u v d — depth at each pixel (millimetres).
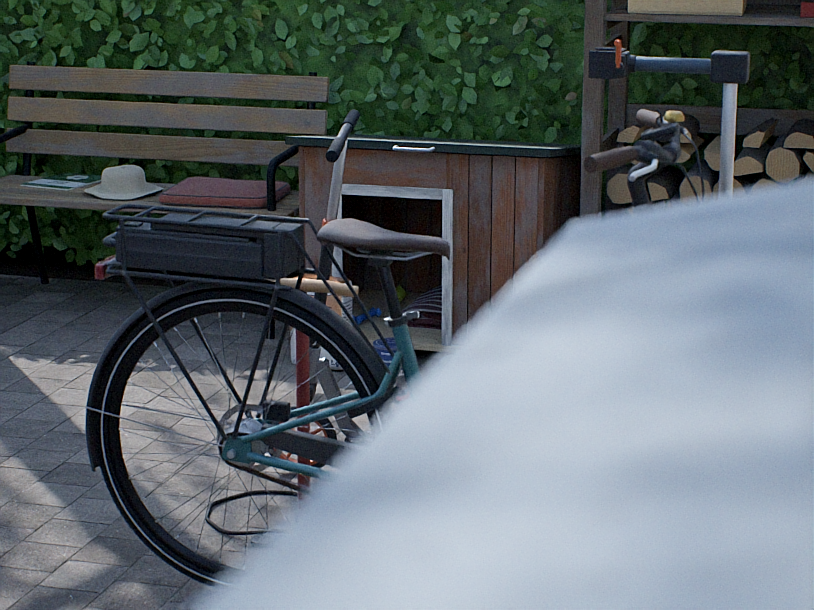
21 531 4667
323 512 740
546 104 6697
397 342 3963
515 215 5956
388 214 6773
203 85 6766
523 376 889
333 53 6869
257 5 6873
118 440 4213
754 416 733
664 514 642
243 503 4866
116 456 4219
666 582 577
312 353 4943
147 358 6201
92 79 6880
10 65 6967
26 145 6957
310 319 3998
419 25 6737
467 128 6762
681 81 6546
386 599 622
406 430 839
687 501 650
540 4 6610
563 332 964
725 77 4304
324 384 4978
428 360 6184
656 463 702
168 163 7098
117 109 6856
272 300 3940
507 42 6682
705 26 6451
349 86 6882
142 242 4020
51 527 4694
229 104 7013
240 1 6919
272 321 6422
